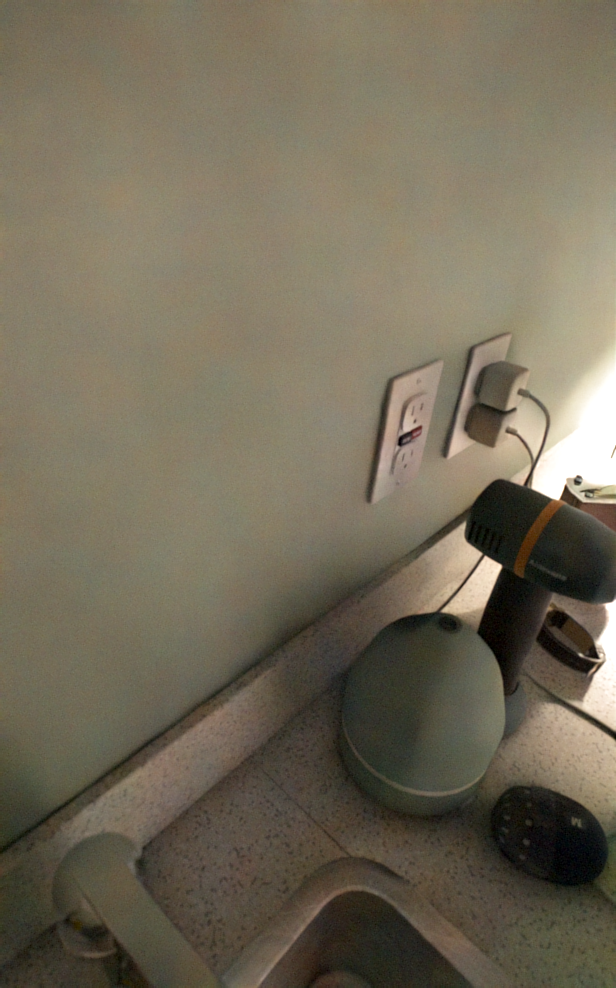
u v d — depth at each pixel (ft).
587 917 1.430
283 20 0.818
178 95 0.756
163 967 0.813
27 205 0.683
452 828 1.580
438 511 2.080
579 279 2.094
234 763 1.648
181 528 1.125
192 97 0.771
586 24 1.392
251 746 1.681
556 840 1.414
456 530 2.170
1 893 1.133
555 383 2.413
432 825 1.582
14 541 0.867
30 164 0.666
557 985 1.312
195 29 0.735
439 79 1.103
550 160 1.555
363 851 1.512
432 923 1.384
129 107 0.718
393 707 1.429
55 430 0.837
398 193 1.161
